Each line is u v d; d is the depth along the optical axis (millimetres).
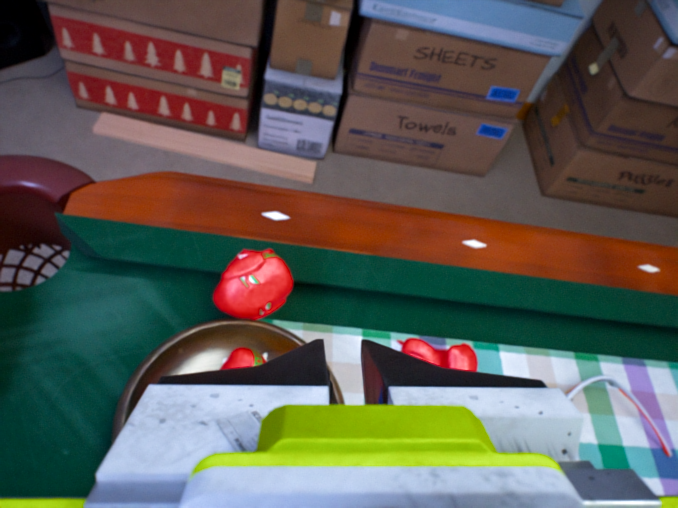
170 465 85
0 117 1690
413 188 1915
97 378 567
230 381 116
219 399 104
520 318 734
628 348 746
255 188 717
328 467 71
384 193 1870
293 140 1818
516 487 69
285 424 77
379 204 764
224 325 572
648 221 2098
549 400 109
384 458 73
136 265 652
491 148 1902
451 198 1929
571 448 105
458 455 74
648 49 1565
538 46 1579
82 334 590
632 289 752
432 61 1618
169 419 97
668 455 660
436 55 1601
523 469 72
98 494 80
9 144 1640
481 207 1937
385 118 1794
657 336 770
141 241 624
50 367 563
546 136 2060
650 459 655
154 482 83
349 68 1776
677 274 792
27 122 1703
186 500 66
